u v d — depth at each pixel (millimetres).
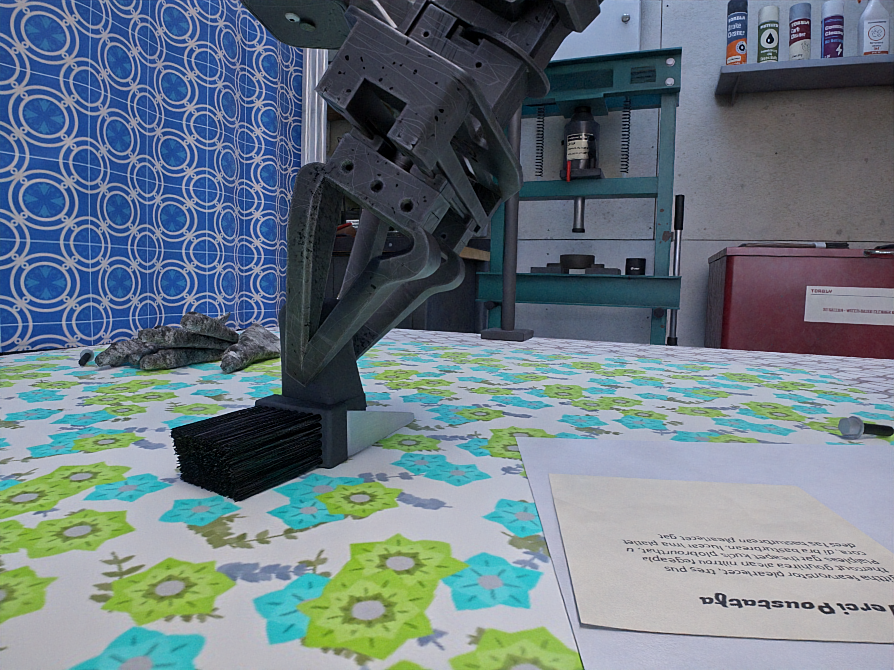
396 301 236
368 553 141
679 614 114
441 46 194
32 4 476
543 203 2158
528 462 217
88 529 147
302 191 175
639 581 128
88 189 535
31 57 481
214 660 98
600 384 396
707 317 1815
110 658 96
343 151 171
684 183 1952
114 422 258
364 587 125
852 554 140
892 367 530
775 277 1339
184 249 673
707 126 1907
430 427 268
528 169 2171
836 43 1578
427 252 167
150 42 604
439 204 172
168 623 108
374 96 148
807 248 1303
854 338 1280
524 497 182
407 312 244
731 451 235
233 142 728
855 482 196
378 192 169
